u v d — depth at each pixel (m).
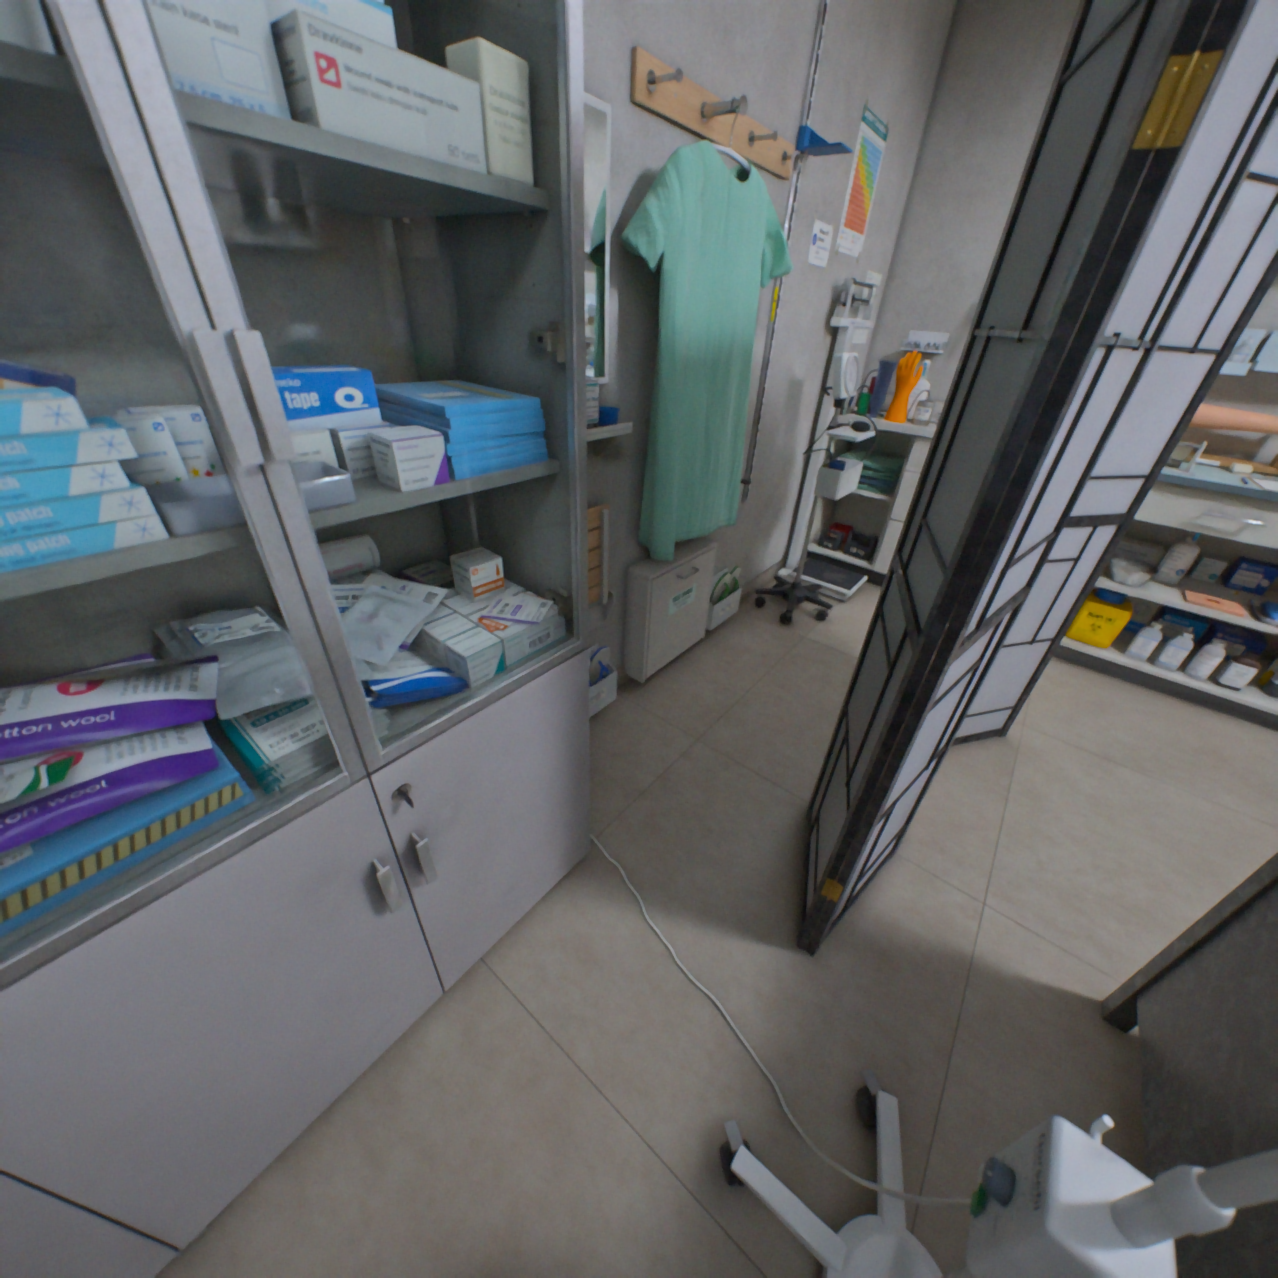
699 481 1.628
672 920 1.229
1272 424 1.927
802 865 1.376
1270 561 2.149
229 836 0.568
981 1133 0.937
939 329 2.538
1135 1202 0.379
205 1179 0.718
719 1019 1.062
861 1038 1.050
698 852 1.389
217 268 0.395
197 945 0.583
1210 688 2.048
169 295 0.381
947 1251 0.814
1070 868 1.420
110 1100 0.570
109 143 0.335
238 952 0.627
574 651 0.942
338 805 0.662
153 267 0.371
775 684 2.052
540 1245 0.793
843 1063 1.012
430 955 0.957
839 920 1.229
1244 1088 0.718
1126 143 0.456
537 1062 0.983
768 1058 1.012
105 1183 0.602
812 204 1.803
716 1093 0.961
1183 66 0.419
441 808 0.817
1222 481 1.804
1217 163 0.570
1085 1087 1.004
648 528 1.613
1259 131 0.621
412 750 0.730
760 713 1.895
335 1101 0.918
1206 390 1.249
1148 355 0.749
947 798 1.606
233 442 0.420
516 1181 0.849
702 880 1.321
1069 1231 0.388
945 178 2.312
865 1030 1.062
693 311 1.328
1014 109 2.104
